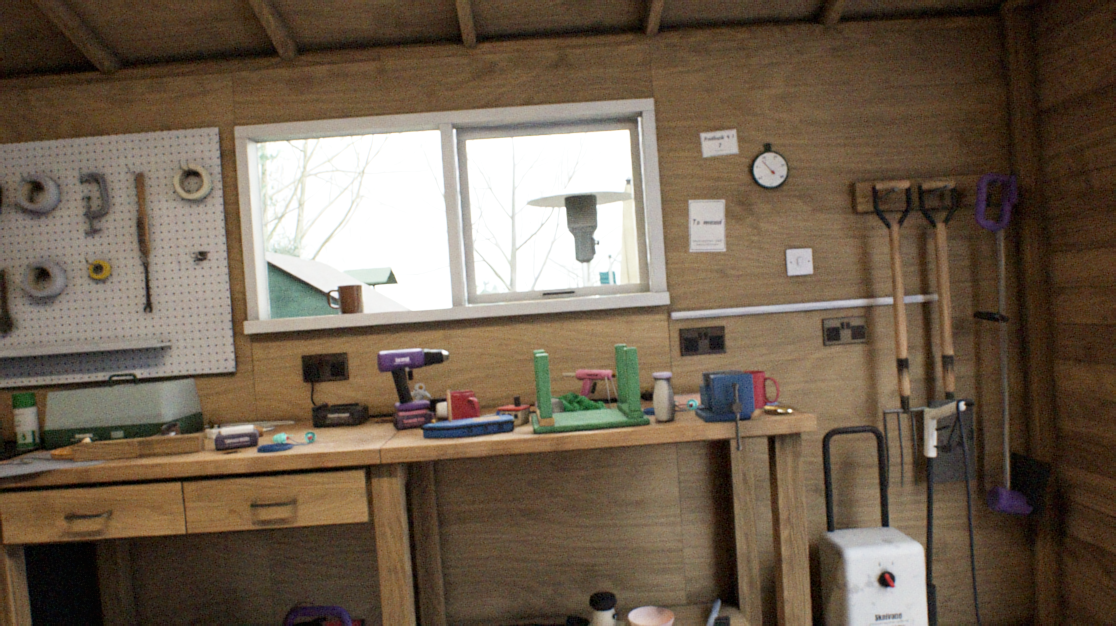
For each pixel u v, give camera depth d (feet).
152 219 7.813
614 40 7.961
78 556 7.715
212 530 6.045
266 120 7.896
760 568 8.099
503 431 6.373
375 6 7.496
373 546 8.003
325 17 7.591
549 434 6.113
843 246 8.055
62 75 7.838
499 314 7.823
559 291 8.084
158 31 7.570
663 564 8.075
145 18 7.369
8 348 7.804
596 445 6.058
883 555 7.097
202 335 7.847
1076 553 7.717
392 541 6.134
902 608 7.098
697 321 8.035
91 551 7.937
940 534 8.137
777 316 8.053
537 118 7.967
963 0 8.018
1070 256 7.541
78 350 7.503
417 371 7.979
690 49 7.981
